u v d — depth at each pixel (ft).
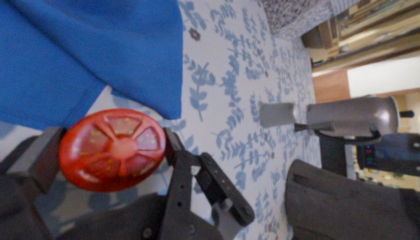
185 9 0.512
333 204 0.845
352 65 8.902
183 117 0.470
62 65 0.266
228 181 0.260
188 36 0.512
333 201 0.852
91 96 0.298
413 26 5.225
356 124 1.382
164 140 0.324
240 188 0.659
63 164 0.203
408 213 0.619
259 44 0.955
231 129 0.645
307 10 0.891
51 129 0.202
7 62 0.215
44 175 0.165
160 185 0.395
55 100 0.257
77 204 0.269
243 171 0.687
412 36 6.805
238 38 0.763
